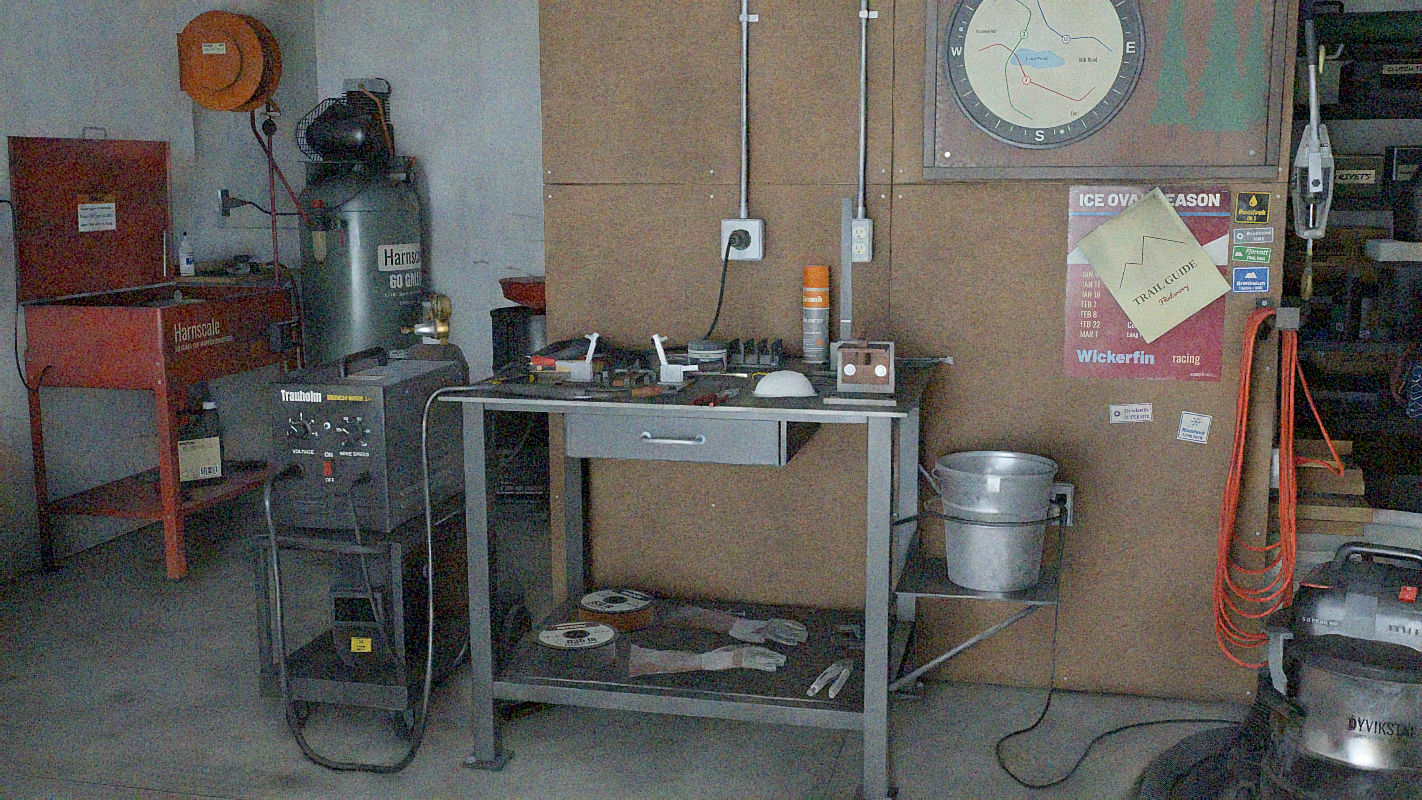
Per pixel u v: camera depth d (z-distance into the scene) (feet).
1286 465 10.450
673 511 12.204
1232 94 10.586
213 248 18.464
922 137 11.201
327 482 10.398
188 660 12.469
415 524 10.726
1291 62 10.482
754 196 11.595
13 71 14.812
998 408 11.403
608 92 11.745
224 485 16.145
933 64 11.028
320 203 18.197
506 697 10.113
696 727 10.917
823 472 11.833
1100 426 11.235
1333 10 17.563
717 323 11.842
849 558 11.899
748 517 12.052
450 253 20.868
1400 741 8.306
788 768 10.161
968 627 11.752
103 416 16.415
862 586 11.912
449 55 20.379
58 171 15.290
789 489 11.926
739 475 12.011
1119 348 11.097
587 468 12.329
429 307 11.947
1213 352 10.935
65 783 9.962
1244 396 10.451
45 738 10.758
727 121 11.548
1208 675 11.349
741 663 10.211
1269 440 10.949
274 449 10.460
